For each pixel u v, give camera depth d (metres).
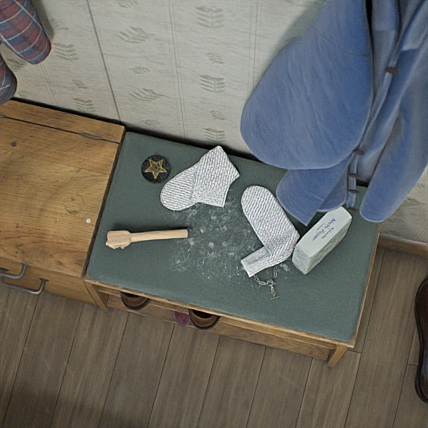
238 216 2.093
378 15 1.192
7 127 2.150
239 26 1.608
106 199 2.141
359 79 1.259
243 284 2.058
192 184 2.104
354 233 2.082
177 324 2.494
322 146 1.442
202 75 1.832
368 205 1.718
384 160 1.580
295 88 1.450
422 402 2.439
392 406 2.438
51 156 2.133
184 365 2.469
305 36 1.360
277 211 2.090
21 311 2.505
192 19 1.625
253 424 2.432
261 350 2.476
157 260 2.072
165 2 1.590
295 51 1.402
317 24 1.304
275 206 2.093
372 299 2.504
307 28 1.556
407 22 1.123
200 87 1.888
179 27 1.665
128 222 2.092
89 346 2.482
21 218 2.101
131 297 2.198
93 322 2.497
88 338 2.487
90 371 2.467
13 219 2.100
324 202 1.747
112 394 2.453
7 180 2.121
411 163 1.557
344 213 1.936
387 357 2.468
